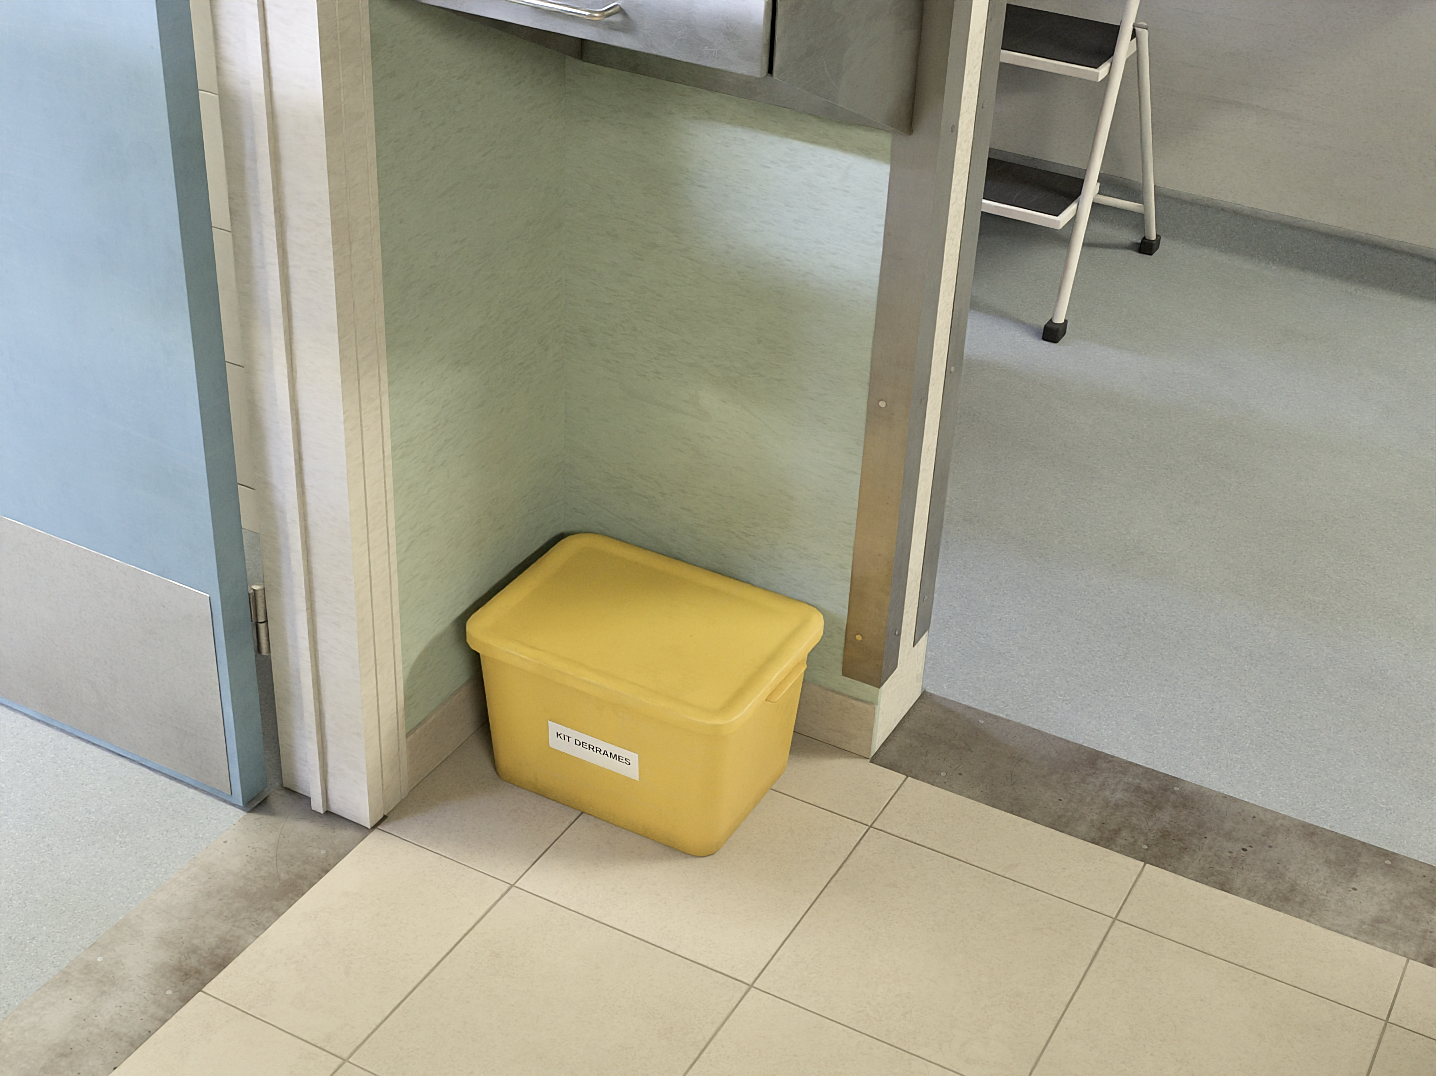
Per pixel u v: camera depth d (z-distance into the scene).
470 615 2.373
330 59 1.820
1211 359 3.427
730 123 2.134
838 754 2.451
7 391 2.163
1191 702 2.576
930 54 1.984
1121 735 2.509
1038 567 2.836
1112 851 2.319
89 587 2.252
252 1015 2.043
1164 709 2.560
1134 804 2.391
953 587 2.781
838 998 2.099
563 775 2.315
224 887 2.198
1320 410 3.284
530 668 2.226
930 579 2.447
